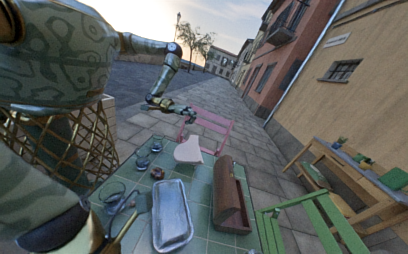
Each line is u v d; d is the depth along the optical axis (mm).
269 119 3794
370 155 1261
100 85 333
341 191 1390
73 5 208
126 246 256
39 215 84
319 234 488
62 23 197
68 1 201
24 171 78
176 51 407
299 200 646
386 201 823
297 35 3967
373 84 1445
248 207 460
